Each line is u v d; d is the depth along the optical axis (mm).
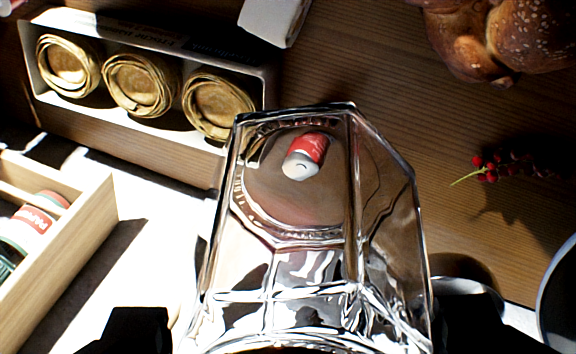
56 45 483
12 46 546
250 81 440
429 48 386
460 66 330
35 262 426
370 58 409
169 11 449
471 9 310
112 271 504
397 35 389
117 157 592
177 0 439
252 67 421
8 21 525
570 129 380
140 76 473
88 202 473
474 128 411
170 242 532
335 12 396
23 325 435
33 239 459
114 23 462
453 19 315
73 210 460
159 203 563
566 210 423
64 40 468
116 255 516
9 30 533
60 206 484
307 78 441
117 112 512
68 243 464
